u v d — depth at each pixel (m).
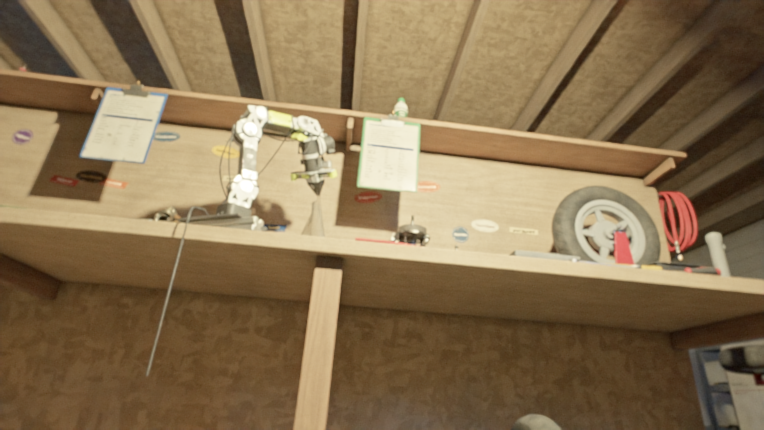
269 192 1.909
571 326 1.833
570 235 1.688
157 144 1.935
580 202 1.752
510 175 2.087
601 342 1.822
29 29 2.835
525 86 3.047
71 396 1.525
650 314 1.601
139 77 3.192
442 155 2.086
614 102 3.138
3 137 1.865
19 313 1.608
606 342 1.824
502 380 1.715
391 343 1.721
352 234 1.878
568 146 1.975
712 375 5.077
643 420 1.719
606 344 1.821
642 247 1.718
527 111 3.178
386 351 1.707
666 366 1.814
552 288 1.369
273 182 1.929
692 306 1.465
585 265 1.253
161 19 2.691
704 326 1.695
